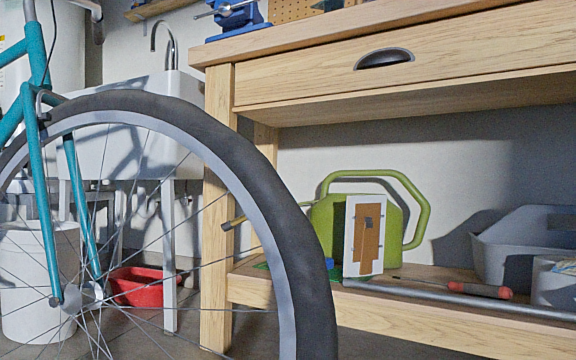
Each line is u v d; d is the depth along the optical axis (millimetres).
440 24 751
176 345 1150
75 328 1247
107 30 2005
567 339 670
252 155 420
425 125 1182
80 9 1776
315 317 365
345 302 892
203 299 1111
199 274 1718
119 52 1960
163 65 1792
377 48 819
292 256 382
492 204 1094
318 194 1389
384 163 1255
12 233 1144
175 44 1680
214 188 1071
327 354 360
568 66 655
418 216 1205
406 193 1222
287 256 386
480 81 727
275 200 396
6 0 1657
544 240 901
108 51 2008
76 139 1426
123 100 541
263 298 1018
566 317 693
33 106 636
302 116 1132
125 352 1106
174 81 1142
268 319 1357
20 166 725
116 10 1959
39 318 1152
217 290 1081
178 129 487
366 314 866
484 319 733
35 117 631
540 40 666
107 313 1427
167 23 1617
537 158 1033
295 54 926
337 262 1164
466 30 727
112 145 1314
